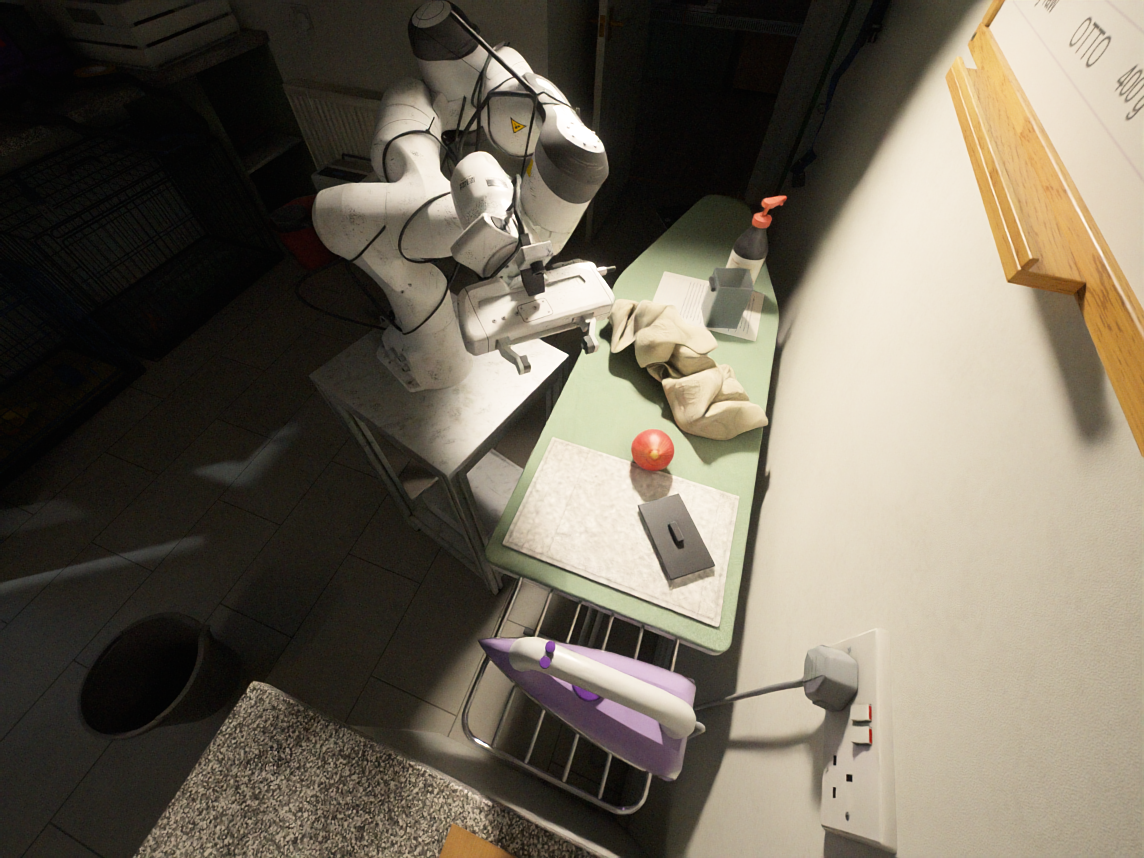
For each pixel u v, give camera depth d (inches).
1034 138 13.96
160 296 92.40
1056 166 12.65
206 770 20.93
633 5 83.97
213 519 66.41
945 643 12.01
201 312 89.23
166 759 50.06
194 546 64.05
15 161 75.69
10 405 73.26
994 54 18.16
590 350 22.02
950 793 10.48
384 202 26.30
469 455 34.06
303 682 54.38
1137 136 10.57
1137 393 8.53
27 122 59.65
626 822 43.54
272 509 67.35
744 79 153.68
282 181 110.25
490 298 21.71
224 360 84.75
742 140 137.82
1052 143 13.41
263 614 58.82
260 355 85.51
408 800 20.32
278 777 20.78
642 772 44.69
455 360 36.67
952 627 11.94
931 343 17.24
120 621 58.30
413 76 80.58
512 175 88.35
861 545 17.67
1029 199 12.49
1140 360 8.67
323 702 53.20
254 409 78.12
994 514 11.74
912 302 19.76
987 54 18.75
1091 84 12.59
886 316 21.94
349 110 84.98
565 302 22.13
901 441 17.17
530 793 36.63
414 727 51.80
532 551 27.18
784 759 18.38
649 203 116.92
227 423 76.40
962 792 10.19
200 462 71.99
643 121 145.48
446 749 39.71
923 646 12.76
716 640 24.52
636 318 33.95
